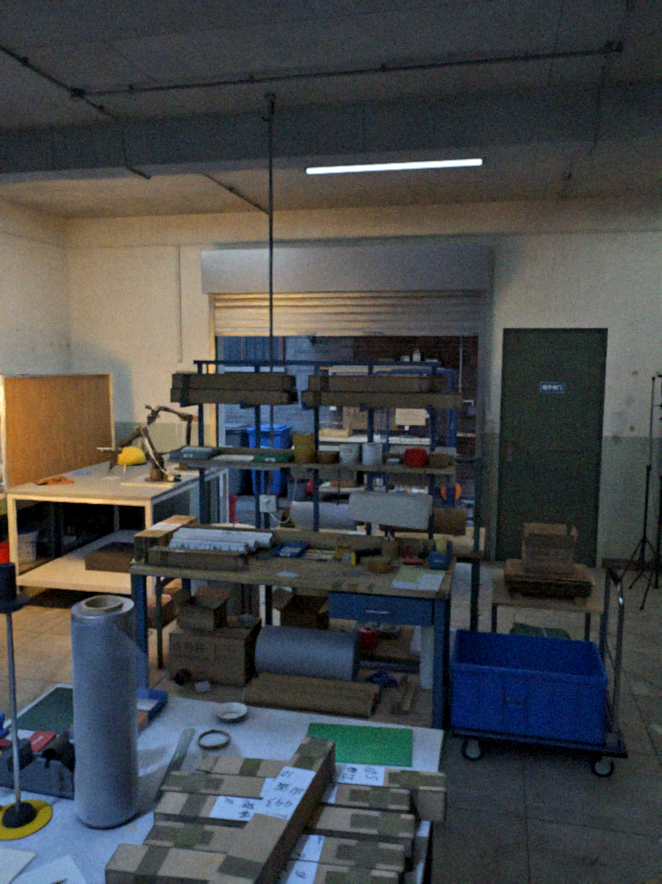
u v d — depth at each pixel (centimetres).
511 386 612.9
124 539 609.4
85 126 405.0
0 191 571.1
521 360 608.7
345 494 933.2
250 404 353.1
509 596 371.7
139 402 691.9
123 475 555.2
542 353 603.9
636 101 340.7
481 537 397.7
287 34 288.8
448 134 361.6
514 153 371.1
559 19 274.5
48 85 345.2
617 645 298.6
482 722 315.5
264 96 355.3
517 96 352.3
